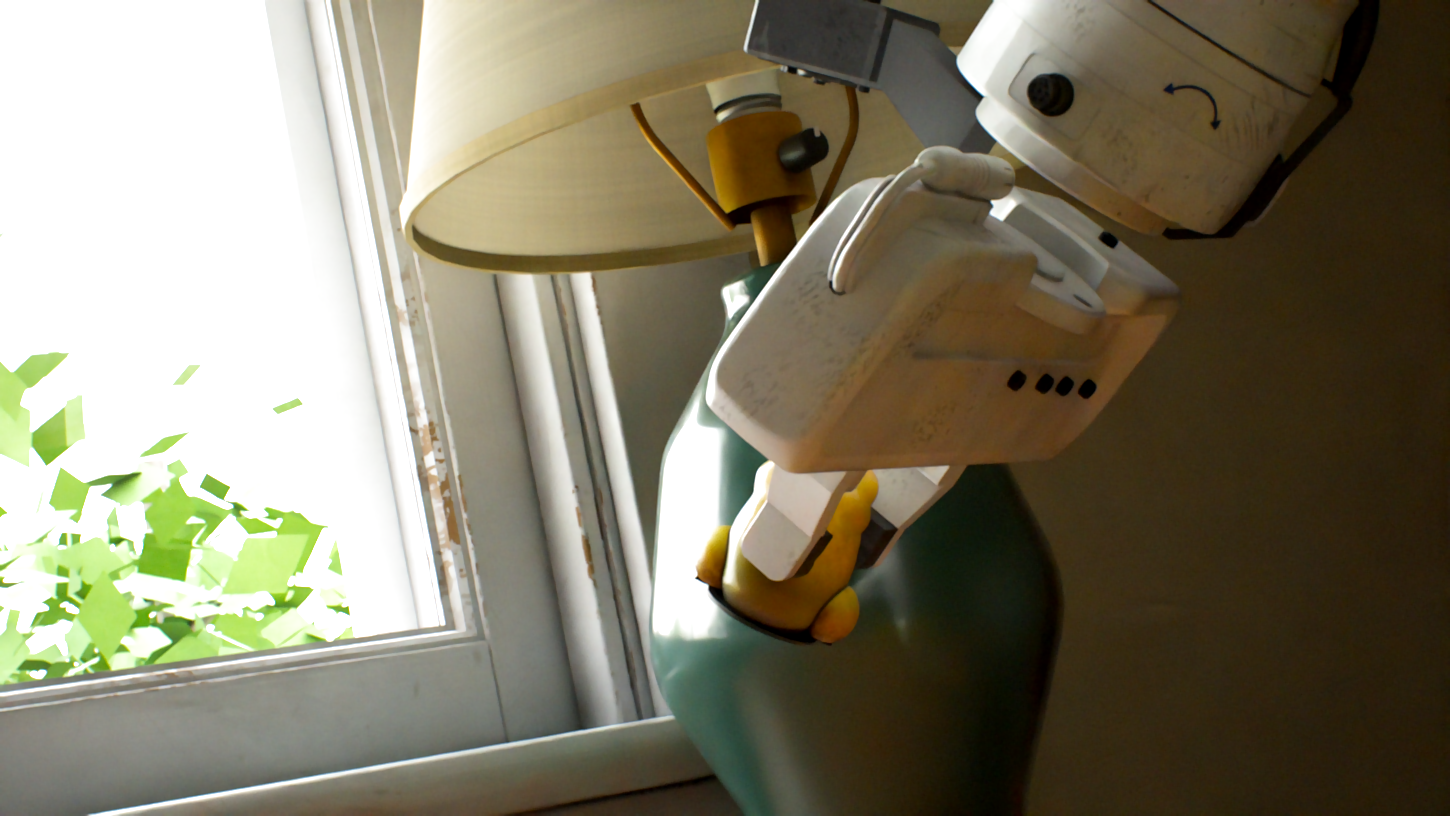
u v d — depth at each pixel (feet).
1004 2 2.345
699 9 2.894
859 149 3.716
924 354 2.279
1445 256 5.194
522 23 2.996
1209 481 4.617
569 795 3.503
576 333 3.873
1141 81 2.247
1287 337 4.842
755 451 3.058
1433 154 5.256
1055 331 2.512
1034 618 3.060
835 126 3.720
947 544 3.002
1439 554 4.949
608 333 3.834
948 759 3.010
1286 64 2.264
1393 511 4.899
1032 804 4.178
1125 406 4.537
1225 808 4.436
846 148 3.398
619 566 3.814
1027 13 2.304
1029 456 2.673
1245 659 4.558
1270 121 2.298
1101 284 2.497
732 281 3.235
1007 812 3.078
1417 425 5.007
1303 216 4.959
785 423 2.188
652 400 3.851
